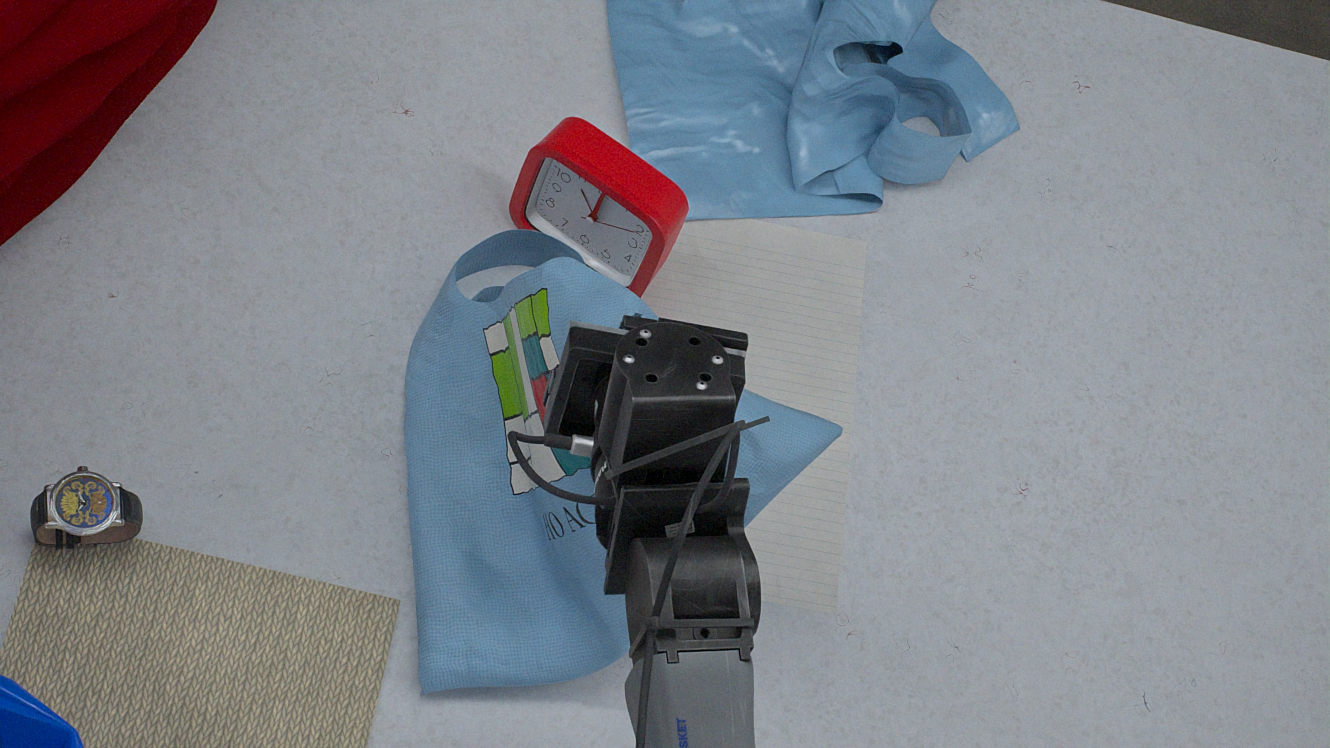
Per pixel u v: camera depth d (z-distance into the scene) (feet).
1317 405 6.981
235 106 6.693
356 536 6.287
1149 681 6.554
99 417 6.280
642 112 6.878
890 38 6.975
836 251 6.876
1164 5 11.175
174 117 6.646
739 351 5.203
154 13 6.112
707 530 4.850
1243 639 6.654
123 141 6.590
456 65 6.874
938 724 6.392
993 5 7.300
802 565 6.490
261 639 6.123
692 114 6.895
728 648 4.669
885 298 6.849
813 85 6.838
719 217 6.834
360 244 6.606
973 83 7.109
